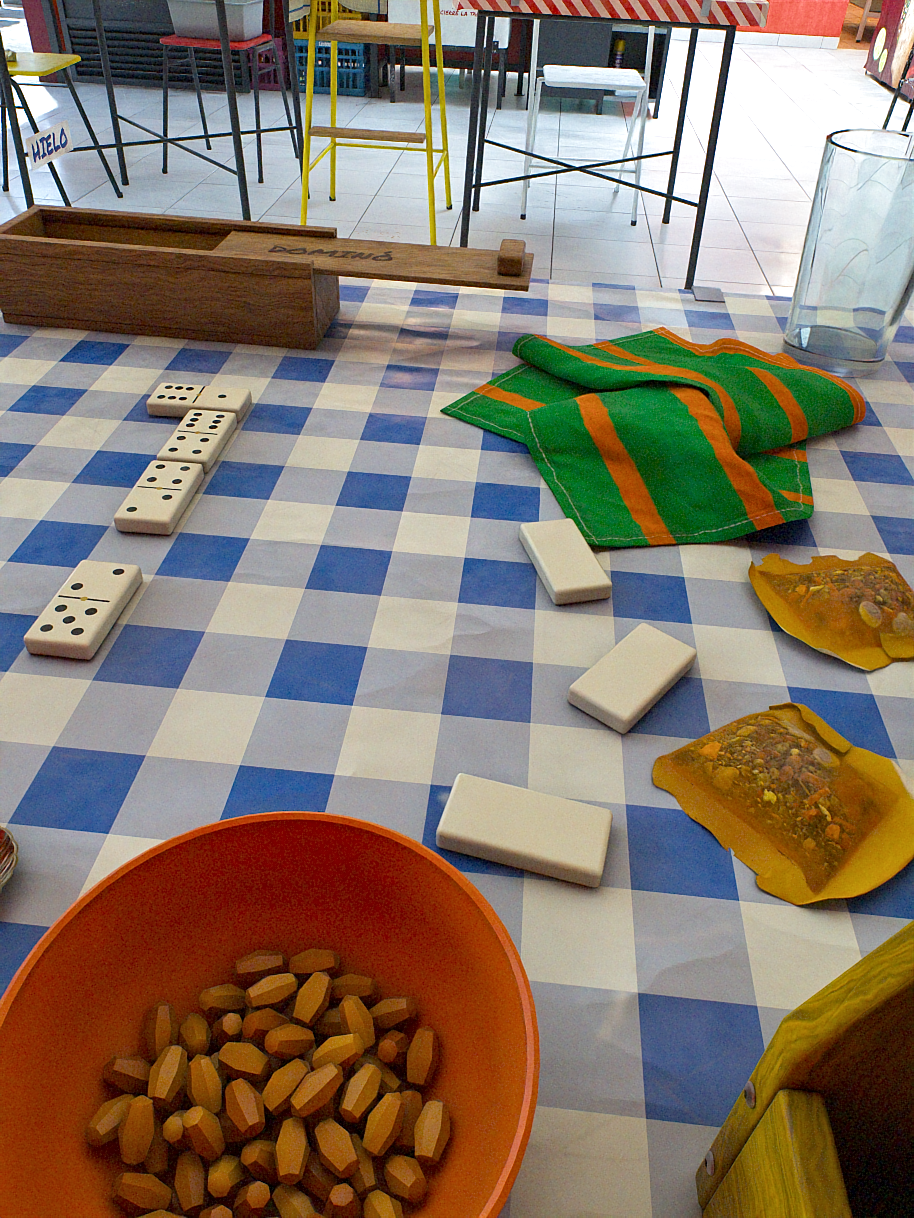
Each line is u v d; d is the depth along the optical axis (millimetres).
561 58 4596
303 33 4726
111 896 197
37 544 364
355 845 213
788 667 324
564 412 422
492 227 3160
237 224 538
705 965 233
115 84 4816
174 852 205
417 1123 188
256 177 3544
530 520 392
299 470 417
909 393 507
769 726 294
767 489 376
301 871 218
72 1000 191
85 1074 191
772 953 237
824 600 347
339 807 268
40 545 364
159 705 297
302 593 346
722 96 2418
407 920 214
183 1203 180
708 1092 209
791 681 318
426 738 291
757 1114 160
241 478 409
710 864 257
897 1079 147
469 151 2549
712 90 5470
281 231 537
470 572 361
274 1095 189
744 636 337
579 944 236
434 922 209
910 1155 165
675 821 269
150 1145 185
